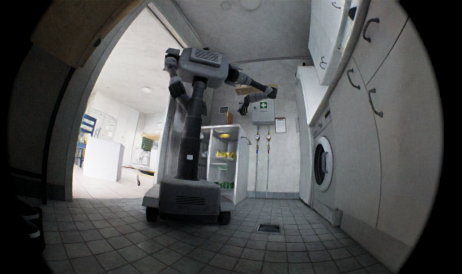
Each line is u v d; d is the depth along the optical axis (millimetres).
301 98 1629
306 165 1439
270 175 1956
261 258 427
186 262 374
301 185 1636
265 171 1997
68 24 157
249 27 1788
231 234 682
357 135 452
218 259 422
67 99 495
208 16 1626
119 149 1691
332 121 757
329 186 807
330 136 834
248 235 671
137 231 517
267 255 447
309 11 1244
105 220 489
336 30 690
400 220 123
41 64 248
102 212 562
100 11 182
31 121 252
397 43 117
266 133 2133
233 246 540
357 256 251
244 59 2553
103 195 860
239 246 541
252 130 2224
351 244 352
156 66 2785
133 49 2158
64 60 294
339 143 656
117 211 667
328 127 869
